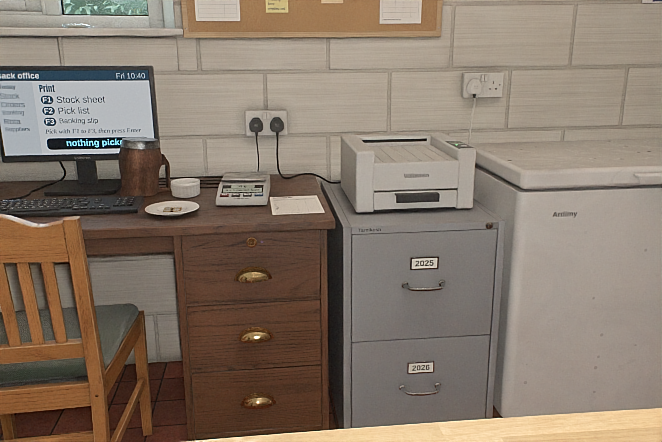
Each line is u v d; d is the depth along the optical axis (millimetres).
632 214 1871
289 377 1864
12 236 1357
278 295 1790
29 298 1427
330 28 2197
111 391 2280
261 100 2255
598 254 1895
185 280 1746
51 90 1992
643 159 1941
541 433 512
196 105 2233
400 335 1866
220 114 2251
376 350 1871
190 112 2238
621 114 2427
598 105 2404
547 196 1825
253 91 2243
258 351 1830
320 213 1782
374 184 1858
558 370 1989
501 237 1818
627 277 1927
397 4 2201
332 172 2356
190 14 2134
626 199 1856
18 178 2233
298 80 2250
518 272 1885
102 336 1689
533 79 2347
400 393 1920
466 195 1900
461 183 1888
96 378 1521
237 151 2294
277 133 2241
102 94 2012
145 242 1724
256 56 2212
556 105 2385
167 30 2135
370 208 1876
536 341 1952
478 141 2388
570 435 509
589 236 1875
